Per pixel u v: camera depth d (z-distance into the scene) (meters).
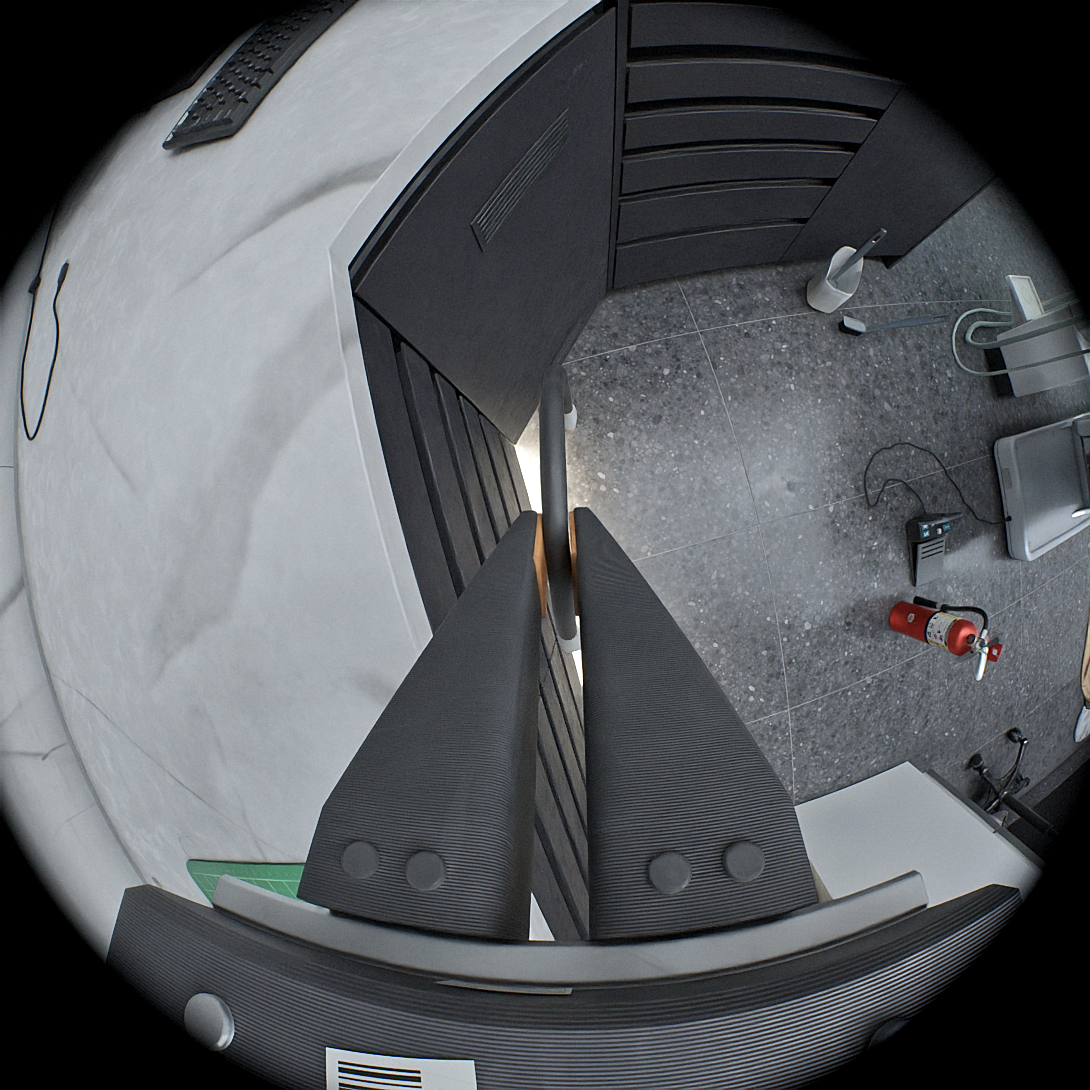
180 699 0.255
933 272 0.911
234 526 0.233
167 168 0.226
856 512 1.048
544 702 0.631
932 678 1.041
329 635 0.229
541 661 0.651
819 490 1.060
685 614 1.138
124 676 0.267
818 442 1.048
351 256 0.234
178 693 0.255
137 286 0.236
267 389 0.222
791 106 0.387
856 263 0.814
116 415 0.246
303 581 0.228
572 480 1.147
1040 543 0.859
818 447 1.050
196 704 0.253
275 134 0.208
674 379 1.089
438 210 0.299
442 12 0.180
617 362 1.105
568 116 0.334
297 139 0.207
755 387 1.060
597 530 0.091
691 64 0.310
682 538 1.123
